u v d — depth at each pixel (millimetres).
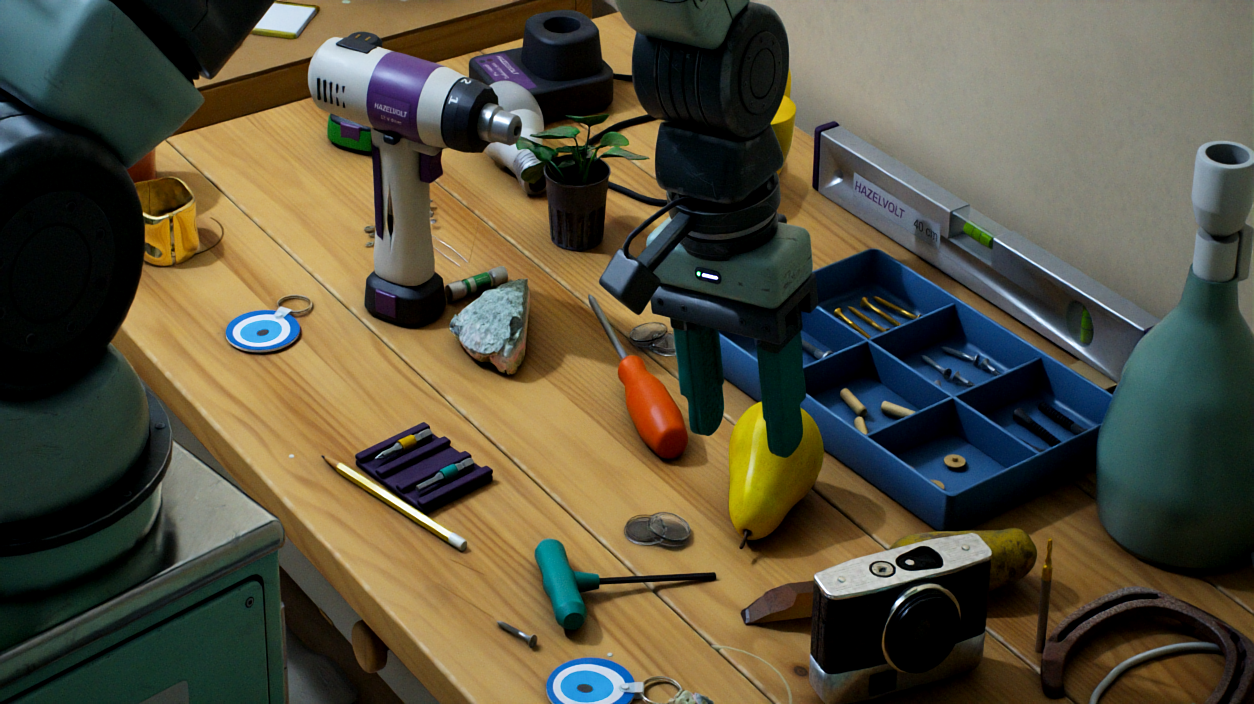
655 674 1716
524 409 1978
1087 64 2076
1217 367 1777
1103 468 1834
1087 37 2068
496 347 2007
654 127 2372
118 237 1258
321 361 2030
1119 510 1825
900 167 2195
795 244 1626
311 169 2294
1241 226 1759
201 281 2129
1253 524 1806
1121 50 2039
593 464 1918
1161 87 2012
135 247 1267
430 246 2067
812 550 1834
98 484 1281
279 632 1363
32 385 1251
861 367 2017
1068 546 1843
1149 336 1815
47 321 1244
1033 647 1746
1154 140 2032
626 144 2129
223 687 1343
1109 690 1710
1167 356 1789
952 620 1665
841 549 1835
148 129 1267
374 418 1965
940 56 2226
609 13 2651
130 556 1307
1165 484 1791
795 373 1670
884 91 2302
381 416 1967
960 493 1835
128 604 1281
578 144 2342
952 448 1938
